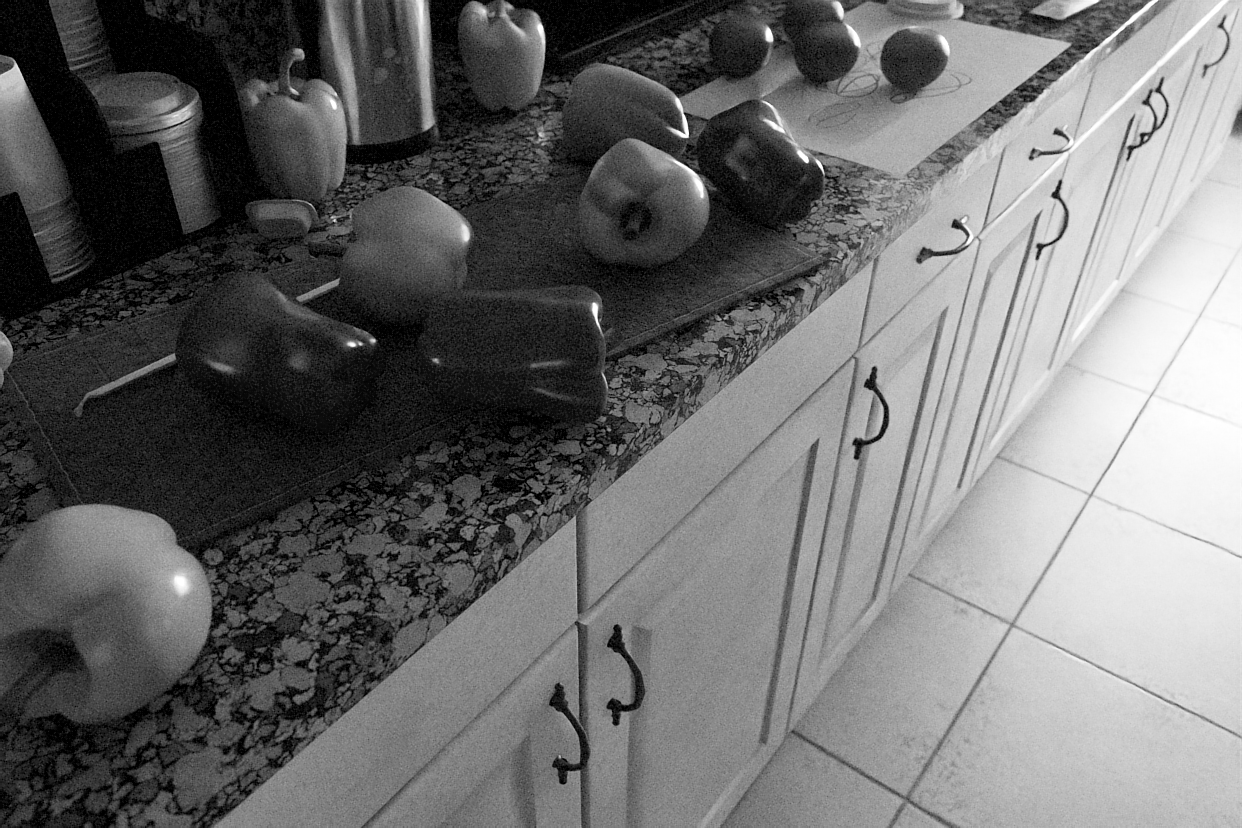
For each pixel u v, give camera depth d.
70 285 0.749
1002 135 1.015
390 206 0.661
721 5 1.285
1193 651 1.647
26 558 0.421
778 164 0.784
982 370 1.462
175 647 0.434
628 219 0.739
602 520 0.687
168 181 0.773
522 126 0.996
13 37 0.746
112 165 0.734
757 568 0.993
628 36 1.158
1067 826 1.408
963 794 1.445
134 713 0.467
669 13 1.205
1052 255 1.544
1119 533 1.856
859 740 1.513
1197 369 2.260
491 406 0.620
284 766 0.512
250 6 1.011
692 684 0.972
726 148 0.828
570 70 1.100
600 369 0.597
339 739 0.541
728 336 0.712
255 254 0.797
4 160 0.695
